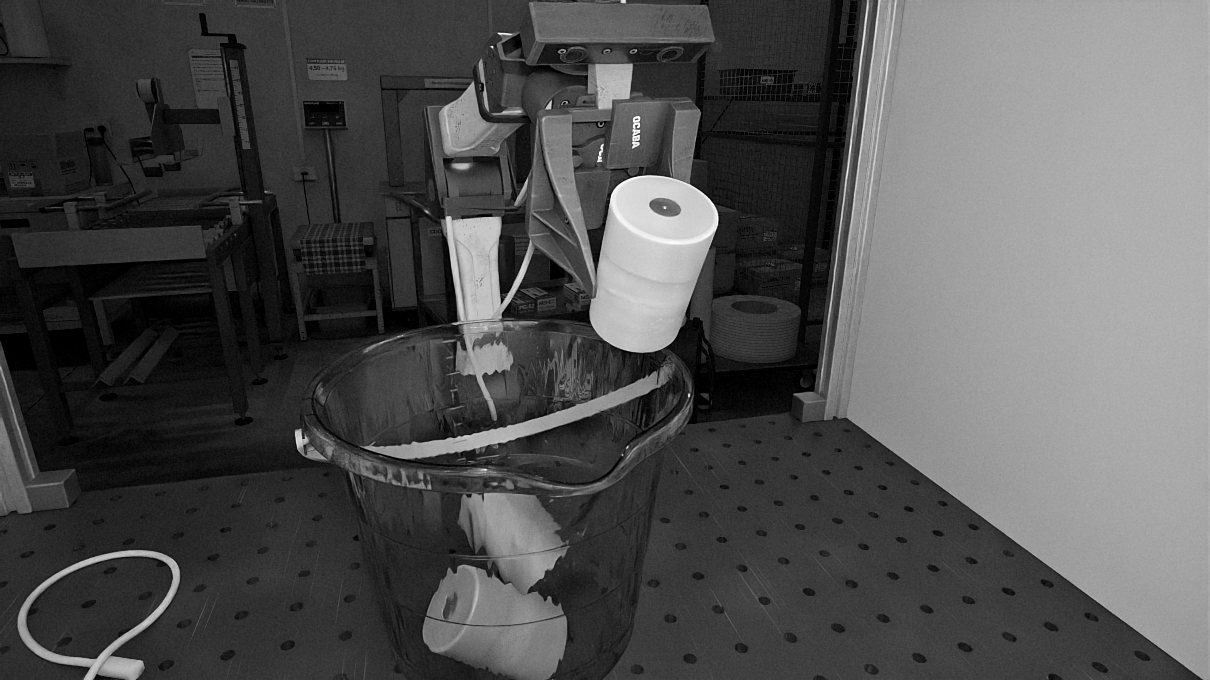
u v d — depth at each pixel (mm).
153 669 582
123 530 772
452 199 773
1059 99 674
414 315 3911
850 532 785
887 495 860
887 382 970
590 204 497
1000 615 656
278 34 3563
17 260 2159
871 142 938
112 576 696
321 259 3358
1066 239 679
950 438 857
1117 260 629
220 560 724
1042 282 710
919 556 743
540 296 2398
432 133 766
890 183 932
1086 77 644
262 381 2935
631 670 596
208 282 2872
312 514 808
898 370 945
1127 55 605
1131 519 633
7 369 777
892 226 935
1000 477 783
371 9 3659
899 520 808
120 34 3352
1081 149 655
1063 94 669
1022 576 711
